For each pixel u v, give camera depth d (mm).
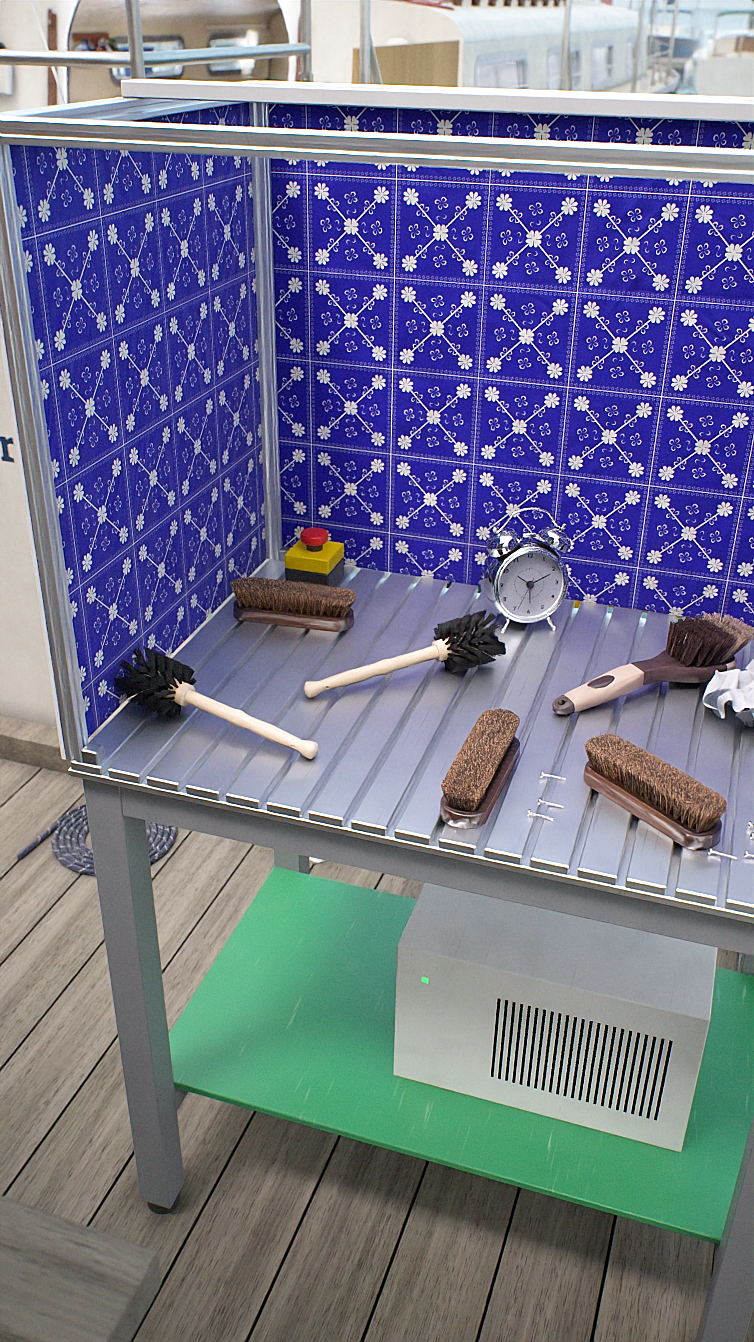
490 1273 1640
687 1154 1538
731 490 1532
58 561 1195
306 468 1714
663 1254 1668
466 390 1581
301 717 1395
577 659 1527
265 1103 1601
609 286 1459
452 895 1609
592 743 1280
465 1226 1703
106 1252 720
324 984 1796
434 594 1690
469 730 1375
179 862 2413
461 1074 1601
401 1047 1613
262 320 1607
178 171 1330
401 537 1719
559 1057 1526
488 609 1650
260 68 8051
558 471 1595
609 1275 1640
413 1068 1626
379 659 1521
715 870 1157
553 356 1522
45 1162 1788
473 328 1538
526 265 1478
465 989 1521
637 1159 1530
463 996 1528
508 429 1589
